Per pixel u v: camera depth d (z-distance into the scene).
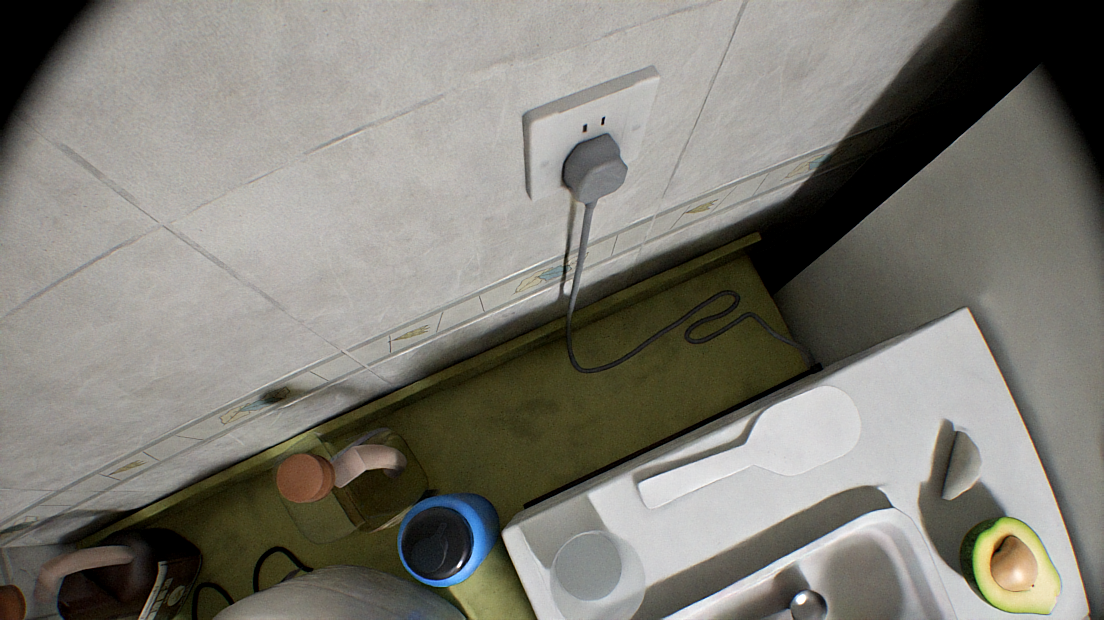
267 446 0.674
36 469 0.411
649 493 0.416
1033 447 0.430
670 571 0.415
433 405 0.735
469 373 0.713
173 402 0.430
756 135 0.442
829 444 0.425
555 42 0.249
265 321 0.380
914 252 0.494
